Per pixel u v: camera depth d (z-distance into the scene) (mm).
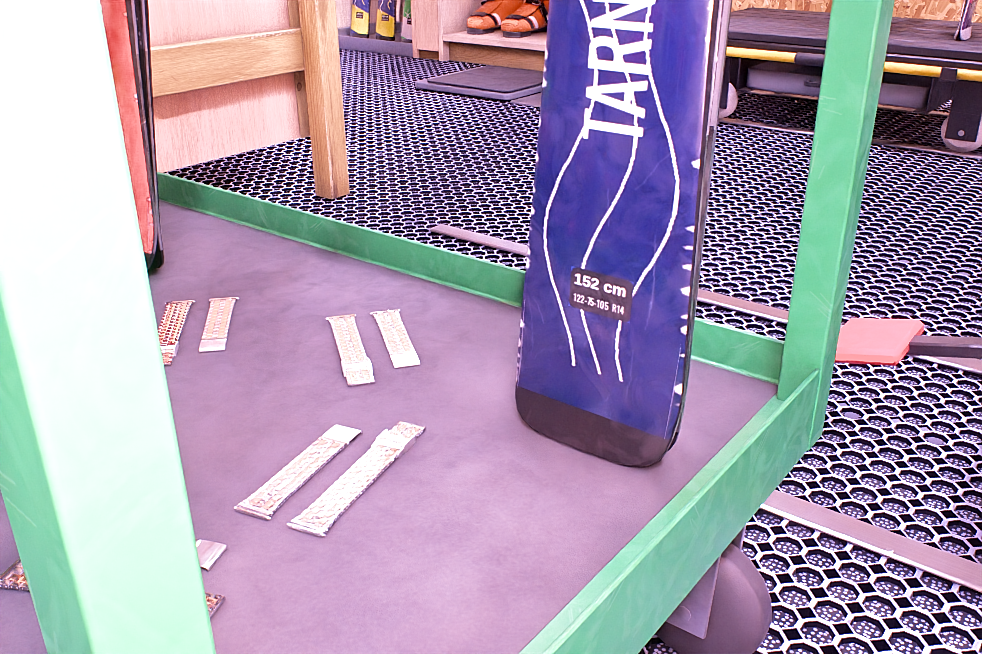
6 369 147
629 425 488
